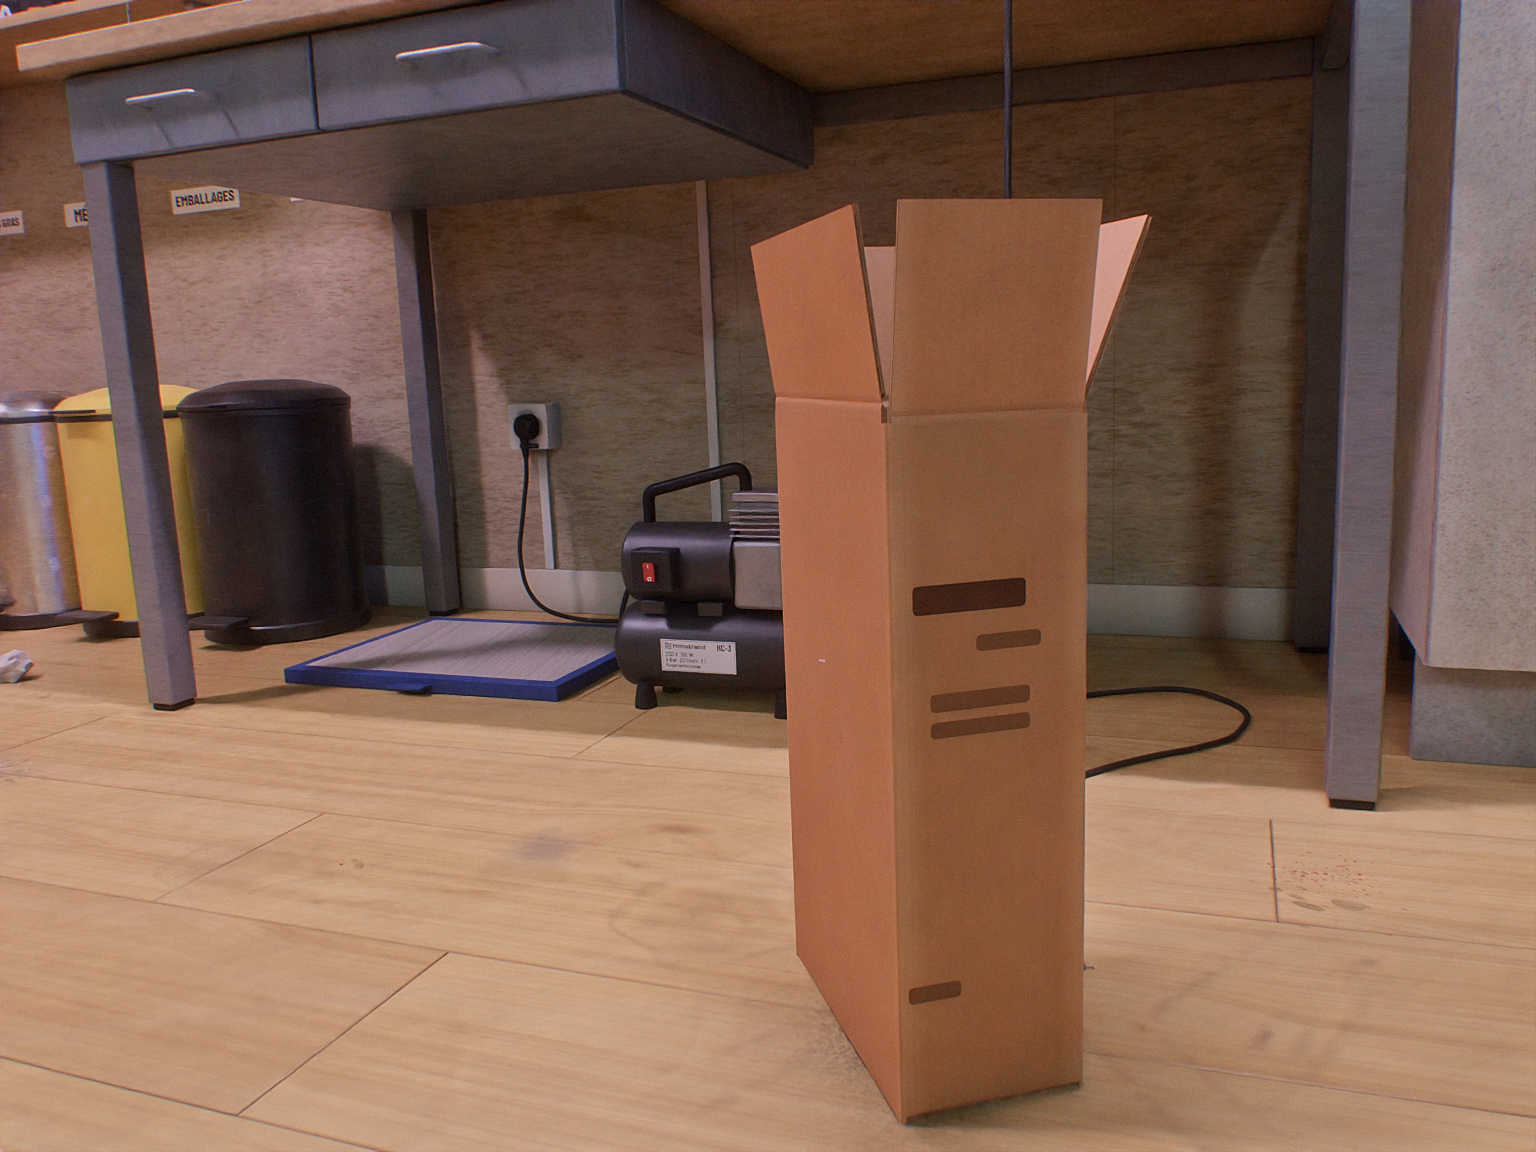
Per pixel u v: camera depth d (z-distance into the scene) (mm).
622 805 1080
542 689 1429
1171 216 1536
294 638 1808
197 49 1257
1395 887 854
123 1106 651
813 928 745
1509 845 915
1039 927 614
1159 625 1623
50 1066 692
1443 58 1013
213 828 1060
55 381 2259
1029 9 1244
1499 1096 611
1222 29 1347
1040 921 614
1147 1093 629
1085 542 587
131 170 1369
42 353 2259
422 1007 746
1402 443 1222
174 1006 756
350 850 1000
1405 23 886
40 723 1418
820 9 1216
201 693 1531
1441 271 1009
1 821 1096
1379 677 972
